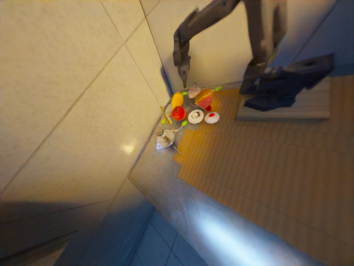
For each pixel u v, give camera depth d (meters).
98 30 0.203
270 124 0.210
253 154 0.203
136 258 0.739
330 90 0.183
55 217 0.242
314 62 0.150
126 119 0.328
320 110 0.167
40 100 0.169
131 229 0.608
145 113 0.394
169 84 0.470
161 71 0.397
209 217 0.197
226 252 0.165
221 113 0.285
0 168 0.157
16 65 0.142
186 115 0.362
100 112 0.254
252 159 0.200
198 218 0.206
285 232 0.142
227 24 0.219
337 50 0.186
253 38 0.145
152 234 0.754
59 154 0.212
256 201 0.171
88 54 0.201
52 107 0.183
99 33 0.206
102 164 0.305
